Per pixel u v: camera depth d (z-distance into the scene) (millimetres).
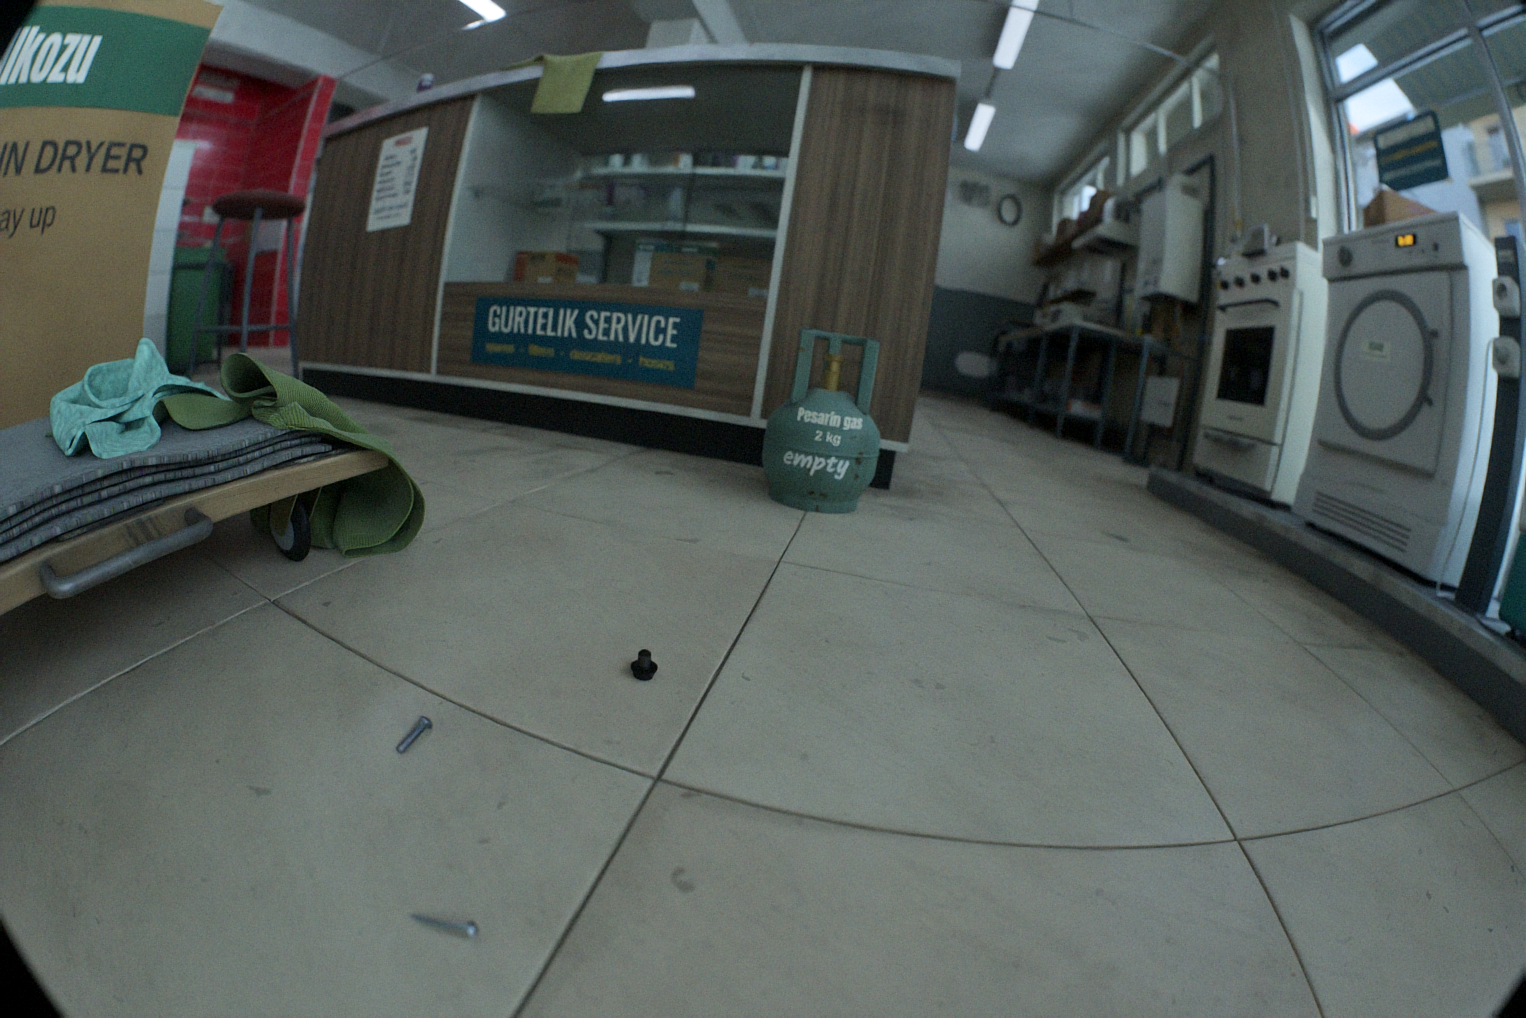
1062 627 588
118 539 174
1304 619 666
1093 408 3638
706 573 618
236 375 335
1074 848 266
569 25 3746
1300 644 566
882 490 1167
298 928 124
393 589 443
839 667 461
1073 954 185
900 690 435
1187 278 2638
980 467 1714
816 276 1078
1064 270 5648
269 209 962
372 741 261
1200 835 256
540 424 1294
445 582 481
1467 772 196
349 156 1209
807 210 1050
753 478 1104
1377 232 712
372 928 146
